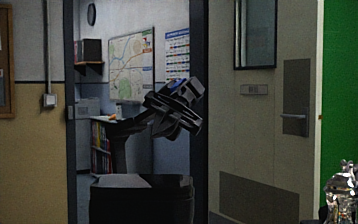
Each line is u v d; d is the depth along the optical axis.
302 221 1.620
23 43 2.591
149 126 4.587
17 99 2.594
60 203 2.755
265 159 2.633
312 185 2.317
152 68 4.509
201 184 3.270
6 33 2.530
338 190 0.879
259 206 2.698
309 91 2.310
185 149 3.994
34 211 2.682
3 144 2.572
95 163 5.520
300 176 2.390
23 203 2.648
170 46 4.166
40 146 2.674
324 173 3.028
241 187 2.847
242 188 2.838
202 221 3.277
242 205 2.845
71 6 2.705
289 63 2.428
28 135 2.637
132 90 5.031
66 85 2.722
